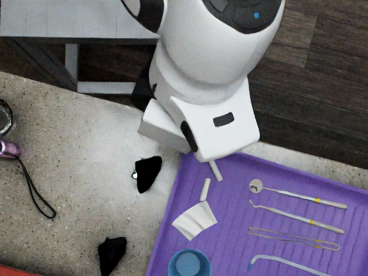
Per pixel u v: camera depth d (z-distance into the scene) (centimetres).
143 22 49.7
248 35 42.8
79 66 190.0
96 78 189.8
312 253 95.6
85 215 95.9
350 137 189.5
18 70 189.6
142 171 89.6
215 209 96.0
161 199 96.3
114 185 96.4
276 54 191.5
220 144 54.3
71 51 176.3
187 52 46.1
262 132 189.2
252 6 42.1
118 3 111.2
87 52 190.5
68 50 176.3
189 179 96.4
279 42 191.8
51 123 97.1
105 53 190.5
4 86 97.5
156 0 46.5
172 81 51.9
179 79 51.1
